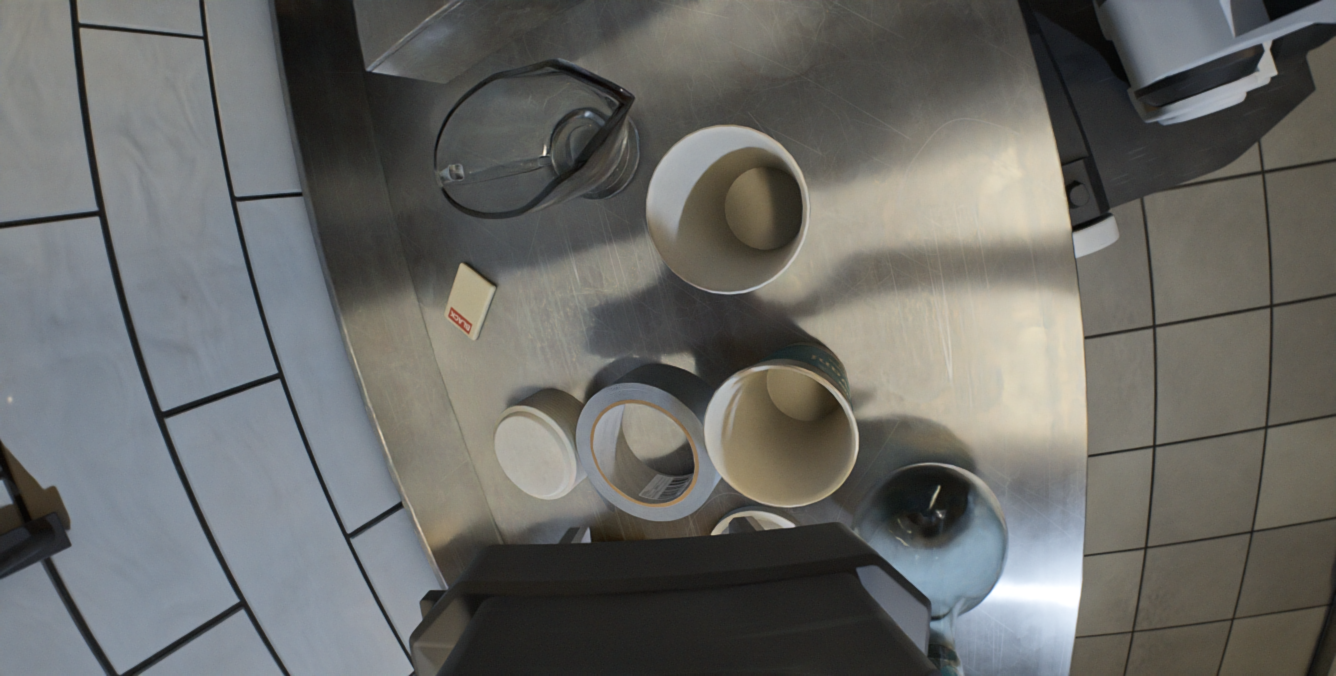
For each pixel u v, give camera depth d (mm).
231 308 331
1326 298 687
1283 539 818
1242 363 807
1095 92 708
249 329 342
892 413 328
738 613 88
